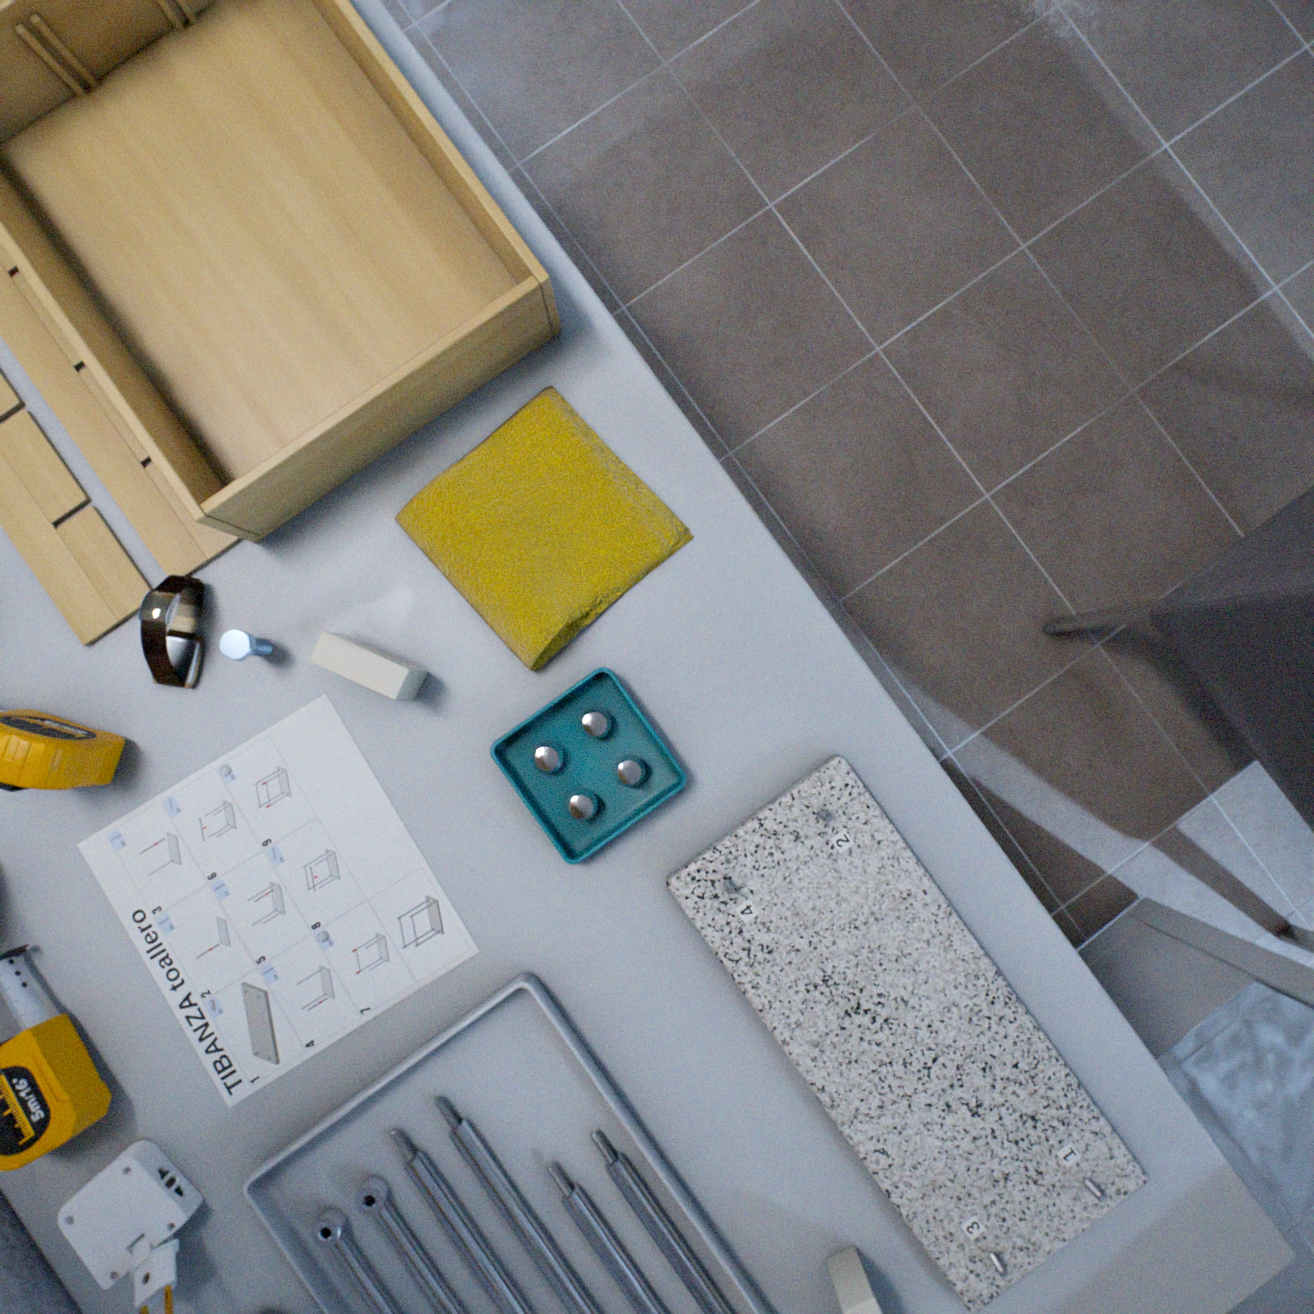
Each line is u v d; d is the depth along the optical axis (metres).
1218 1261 0.520
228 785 0.530
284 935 0.525
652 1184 0.516
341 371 0.539
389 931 0.526
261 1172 0.497
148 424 0.477
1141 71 1.373
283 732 0.532
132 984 0.524
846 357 1.345
